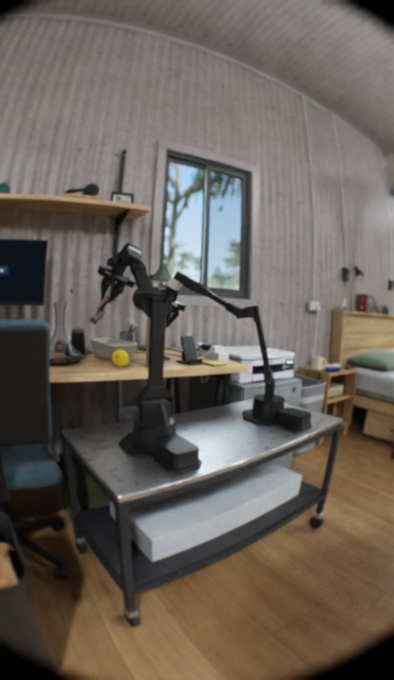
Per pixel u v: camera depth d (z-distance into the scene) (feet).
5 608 1.220
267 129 7.609
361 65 6.343
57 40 4.777
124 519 2.268
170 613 2.635
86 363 4.434
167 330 6.765
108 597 2.796
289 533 4.194
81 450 2.988
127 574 2.310
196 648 2.092
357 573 2.992
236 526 3.446
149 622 2.462
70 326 5.859
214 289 7.327
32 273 4.892
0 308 5.173
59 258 5.644
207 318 7.150
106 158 5.802
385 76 6.471
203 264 7.158
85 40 5.049
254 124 7.373
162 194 6.399
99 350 4.863
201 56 6.514
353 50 5.793
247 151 7.323
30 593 1.428
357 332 9.233
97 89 5.489
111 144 5.833
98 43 5.251
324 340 9.084
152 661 1.874
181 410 7.054
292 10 4.790
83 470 4.173
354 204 9.590
